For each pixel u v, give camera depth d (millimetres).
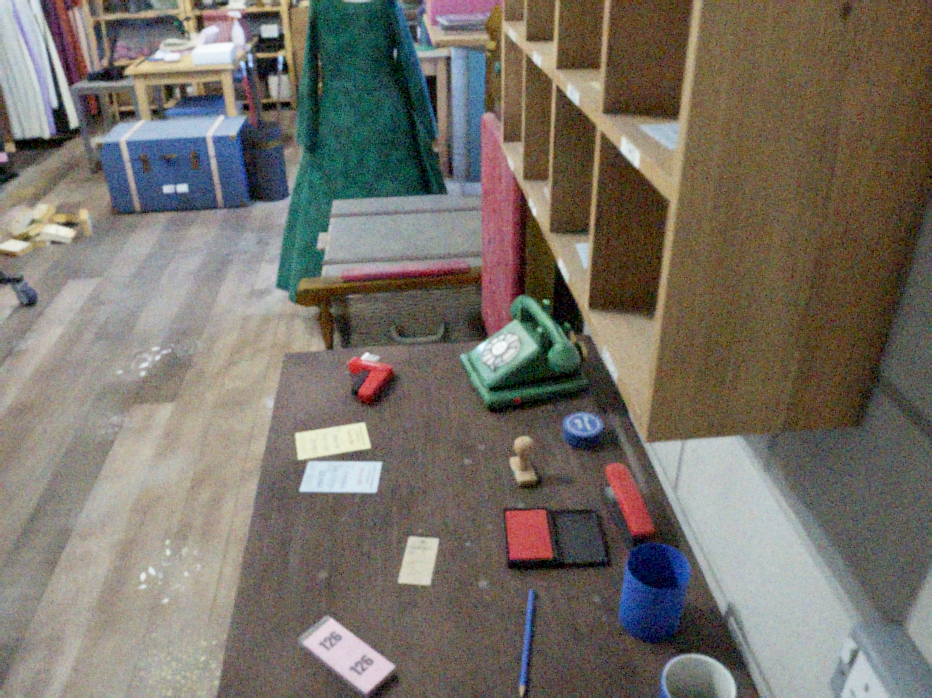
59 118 6139
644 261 812
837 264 581
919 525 596
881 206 559
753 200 547
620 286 825
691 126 514
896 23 490
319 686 922
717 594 1026
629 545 1109
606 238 794
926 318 575
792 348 617
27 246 4335
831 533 730
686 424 647
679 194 539
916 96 517
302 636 972
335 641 965
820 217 559
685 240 558
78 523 2416
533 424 1381
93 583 2198
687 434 652
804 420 658
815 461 755
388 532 1151
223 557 2290
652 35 693
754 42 489
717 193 541
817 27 487
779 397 642
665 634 963
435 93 6171
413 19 5264
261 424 2874
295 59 7339
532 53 1053
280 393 1479
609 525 1156
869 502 665
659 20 687
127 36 7116
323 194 3216
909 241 576
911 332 594
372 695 911
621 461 1287
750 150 527
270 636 987
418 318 2433
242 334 3471
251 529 1159
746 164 532
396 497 1218
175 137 4637
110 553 2303
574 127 955
